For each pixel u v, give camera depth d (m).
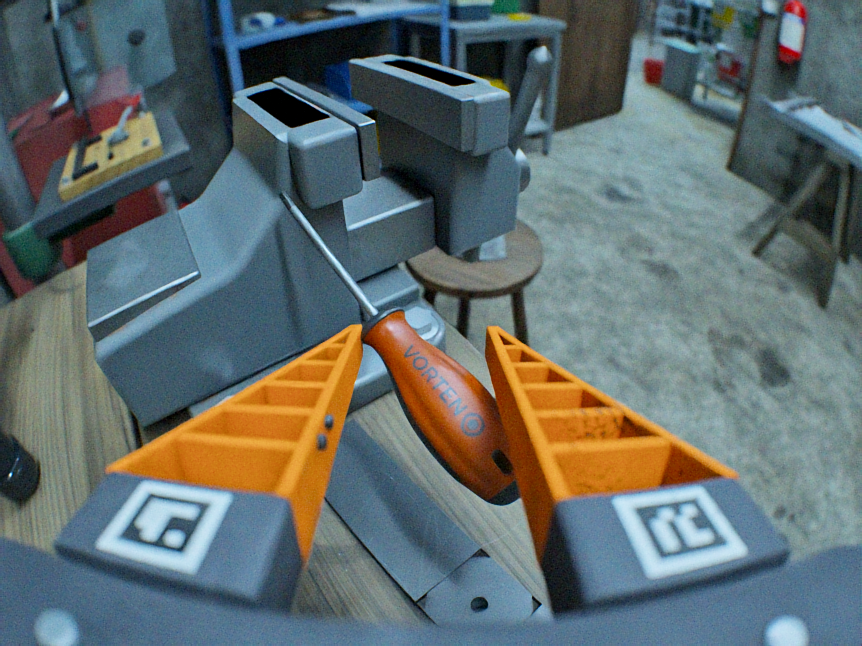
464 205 0.273
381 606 0.186
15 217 0.535
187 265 0.210
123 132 0.594
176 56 1.513
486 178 0.270
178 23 1.426
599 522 0.065
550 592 0.068
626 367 1.420
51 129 0.707
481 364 0.287
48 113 0.889
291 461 0.082
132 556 0.053
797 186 2.099
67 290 0.362
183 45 1.501
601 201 2.157
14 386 0.276
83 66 0.498
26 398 0.268
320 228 0.224
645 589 0.051
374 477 0.229
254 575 0.055
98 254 0.225
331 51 1.901
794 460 1.098
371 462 0.236
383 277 0.296
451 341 0.302
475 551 0.199
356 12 1.489
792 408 1.237
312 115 0.201
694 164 2.540
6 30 0.941
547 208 2.104
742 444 1.172
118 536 0.056
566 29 2.303
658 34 5.600
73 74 0.450
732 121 3.321
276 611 0.059
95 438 0.248
